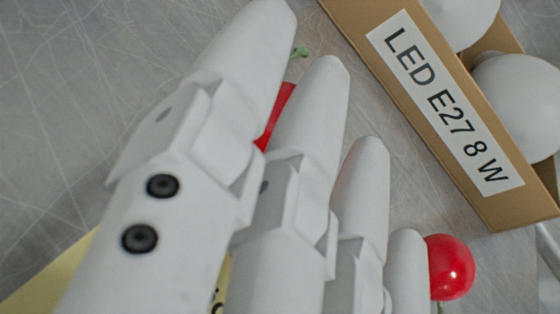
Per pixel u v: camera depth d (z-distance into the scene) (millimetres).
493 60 221
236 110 59
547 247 430
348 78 94
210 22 130
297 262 56
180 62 115
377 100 186
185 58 117
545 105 193
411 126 200
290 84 112
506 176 194
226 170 54
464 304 171
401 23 173
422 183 186
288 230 58
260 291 52
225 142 53
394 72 187
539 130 196
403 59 182
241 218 50
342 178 90
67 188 83
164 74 110
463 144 194
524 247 244
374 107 182
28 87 85
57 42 93
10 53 85
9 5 88
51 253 76
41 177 80
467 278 137
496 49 294
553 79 198
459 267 136
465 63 295
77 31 97
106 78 98
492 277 199
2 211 73
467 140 192
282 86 110
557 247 430
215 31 130
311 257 59
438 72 179
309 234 66
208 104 53
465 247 142
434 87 183
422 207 178
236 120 58
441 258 138
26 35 88
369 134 170
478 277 189
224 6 138
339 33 186
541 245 432
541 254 442
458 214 199
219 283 97
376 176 89
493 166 194
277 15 74
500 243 221
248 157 56
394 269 91
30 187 78
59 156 84
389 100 194
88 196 85
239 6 143
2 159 76
